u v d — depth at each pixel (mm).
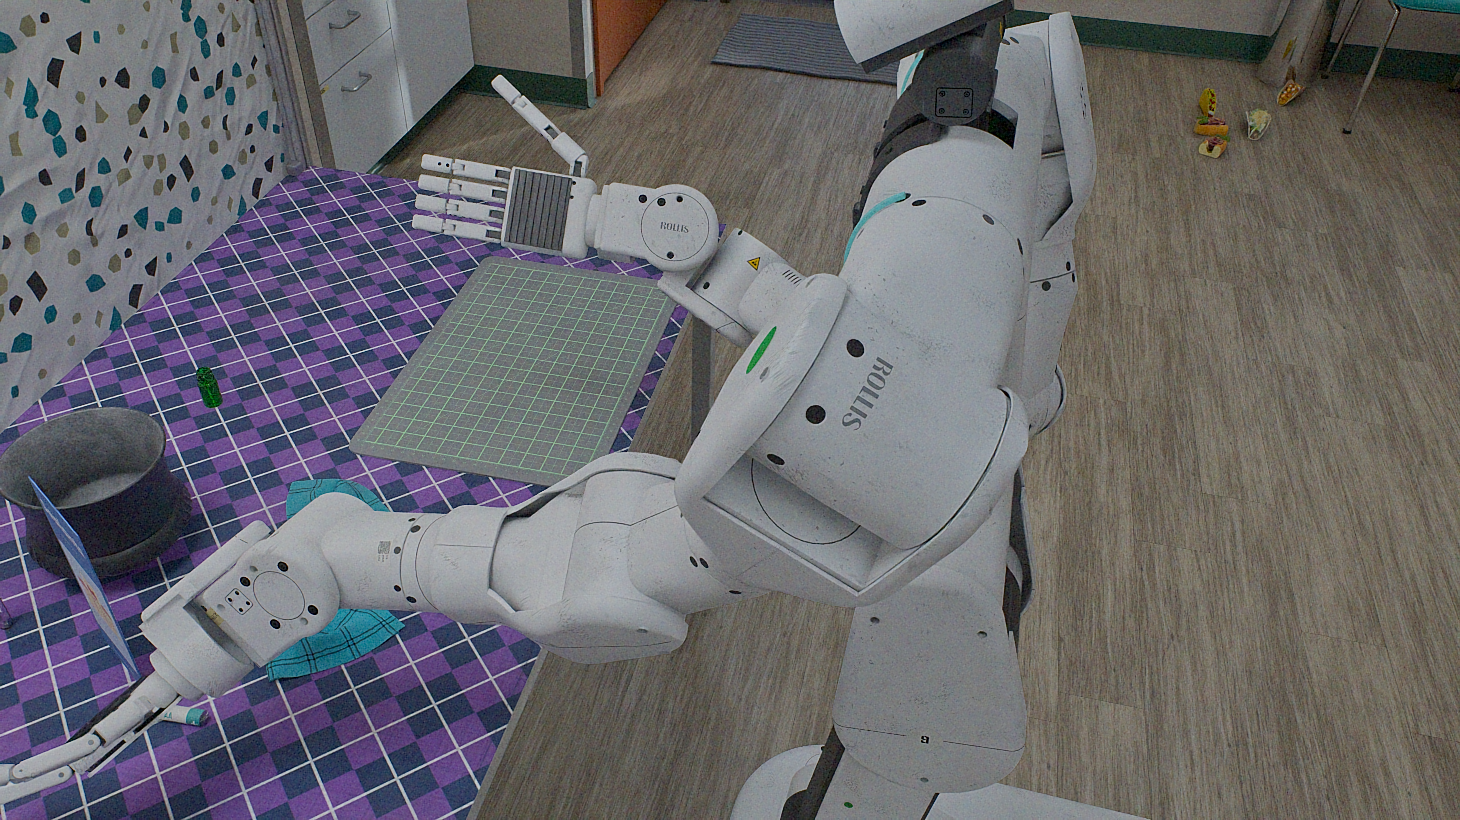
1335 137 3977
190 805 1016
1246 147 3899
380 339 1547
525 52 3884
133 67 1499
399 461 1363
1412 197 3662
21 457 1174
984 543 861
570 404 1452
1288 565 2408
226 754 1055
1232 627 2272
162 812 1010
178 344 1523
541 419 1428
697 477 624
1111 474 2605
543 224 1153
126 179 1517
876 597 648
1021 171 709
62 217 1418
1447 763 2053
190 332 1544
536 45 3860
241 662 983
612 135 3808
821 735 2044
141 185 1546
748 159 3714
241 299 1607
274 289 1628
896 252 619
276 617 900
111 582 1207
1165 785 1994
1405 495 2588
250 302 1602
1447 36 4275
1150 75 4337
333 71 3085
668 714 2066
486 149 3699
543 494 876
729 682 2124
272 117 1815
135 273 1561
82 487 1257
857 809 1136
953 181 658
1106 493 2556
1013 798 1531
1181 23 4436
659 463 811
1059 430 2718
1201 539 2457
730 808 1928
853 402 574
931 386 587
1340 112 4134
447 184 1160
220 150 1700
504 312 1601
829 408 574
